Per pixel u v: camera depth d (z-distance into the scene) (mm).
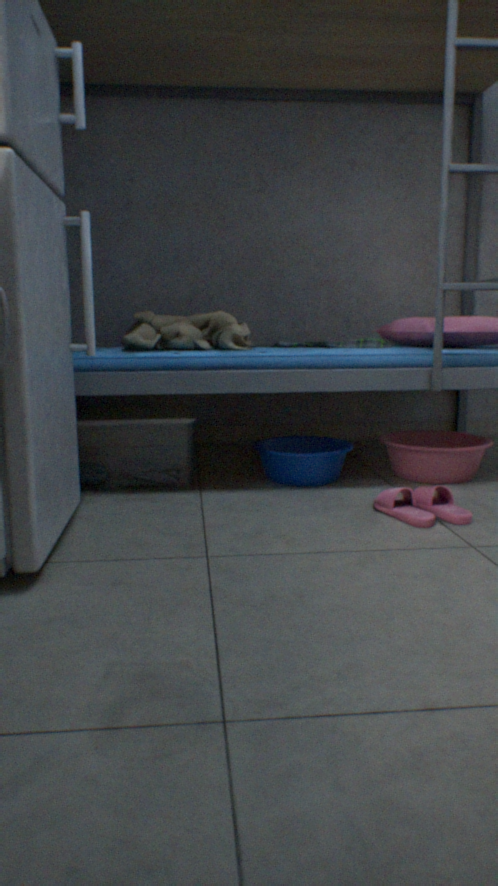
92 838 635
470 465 2032
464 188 2681
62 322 1499
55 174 1454
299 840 630
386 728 805
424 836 634
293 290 2690
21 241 1132
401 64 2290
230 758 751
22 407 1159
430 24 1988
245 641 1030
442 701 861
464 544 1478
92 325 1579
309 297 2701
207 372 1798
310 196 2632
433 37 2077
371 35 2060
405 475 2086
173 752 762
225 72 2351
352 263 2693
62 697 877
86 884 582
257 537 1537
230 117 2554
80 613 1135
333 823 652
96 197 2561
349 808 672
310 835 636
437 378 1830
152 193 2577
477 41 1680
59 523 1413
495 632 1054
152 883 583
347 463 2357
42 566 1360
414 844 624
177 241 2616
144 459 2454
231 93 2506
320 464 1993
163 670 944
